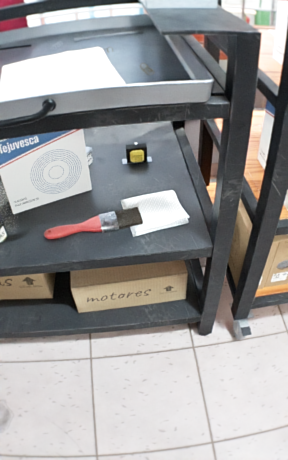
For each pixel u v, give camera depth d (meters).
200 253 0.802
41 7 0.830
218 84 0.616
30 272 0.785
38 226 0.850
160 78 0.603
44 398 0.937
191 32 0.459
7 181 0.815
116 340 1.073
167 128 1.151
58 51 0.759
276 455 0.793
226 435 0.850
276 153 0.610
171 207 0.865
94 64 0.670
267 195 0.678
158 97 0.520
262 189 0.700
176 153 1.046
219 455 0.811
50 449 0.829
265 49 0.767
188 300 1.026
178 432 0.865
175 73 0.620
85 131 1.155
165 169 0.992
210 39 0.887
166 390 0.955
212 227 0.779
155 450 0.832
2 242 0.816
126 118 0.555
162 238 0.812
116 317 0.994
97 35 0.826
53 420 0.890
